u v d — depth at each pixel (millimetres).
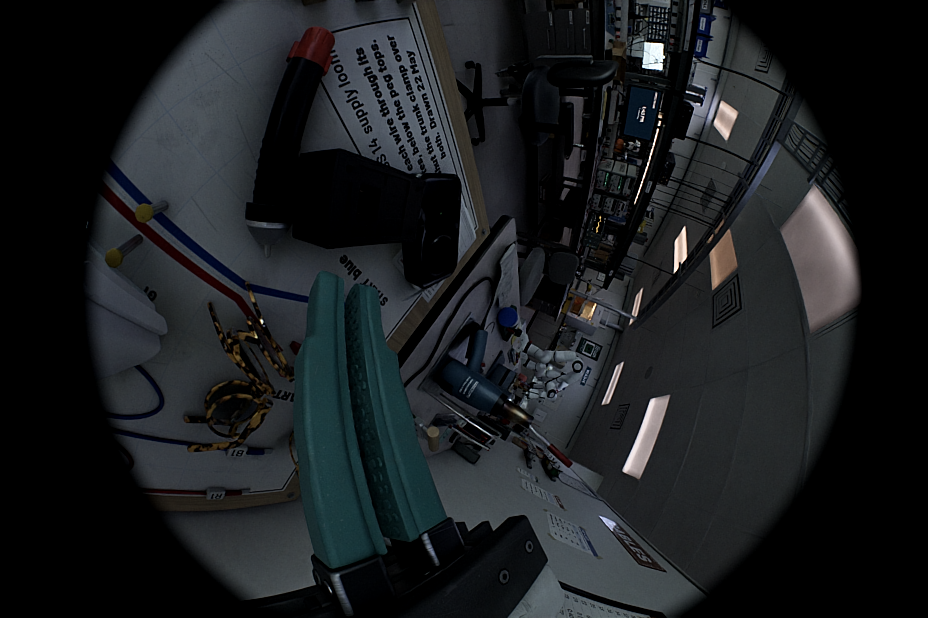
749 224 1295
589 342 6041
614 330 6029
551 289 3770
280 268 134
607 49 710
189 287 77
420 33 122
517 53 1250
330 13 65
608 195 1822
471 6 720
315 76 77
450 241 261
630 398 3130
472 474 806
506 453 1593
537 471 1446
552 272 1731
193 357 85
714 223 1626
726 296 1535
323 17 64
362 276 207
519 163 2085
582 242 2281
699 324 1974
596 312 5905
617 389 3990
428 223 222
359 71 110
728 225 1353
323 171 99
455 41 824
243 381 121
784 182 729
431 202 213
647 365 3097
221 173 75
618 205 1844
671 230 4091
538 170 2079
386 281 237
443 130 209
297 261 144
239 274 107
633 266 2913
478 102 1063
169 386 67
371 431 54
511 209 2355
